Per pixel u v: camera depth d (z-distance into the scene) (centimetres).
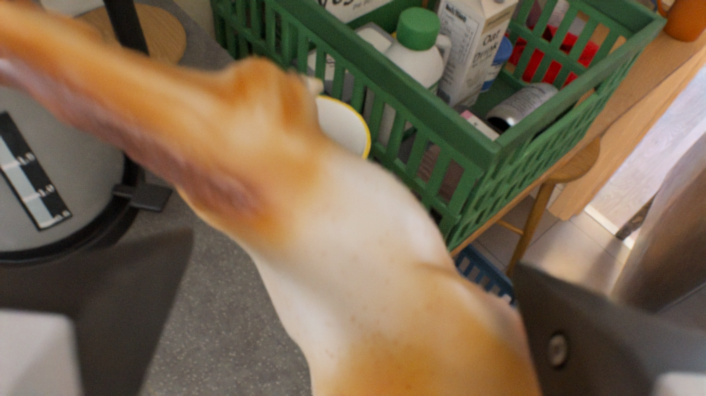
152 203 43.7
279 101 14.1
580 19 100.3
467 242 69.5
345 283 12.1
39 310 7.4
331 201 12.8
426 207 59.5
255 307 43.7
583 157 121.3
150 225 47.1
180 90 12.6
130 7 41.5
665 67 95.3
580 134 76.9
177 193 49.4
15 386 5.8
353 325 11.8
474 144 47.9
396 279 11.9
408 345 11.3
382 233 12.5
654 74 93.7
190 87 13.0
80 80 11.5
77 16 62.3
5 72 11.3
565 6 88.8
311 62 71.9
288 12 59.9
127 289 8.9
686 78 120.9
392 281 11.9
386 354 11.4
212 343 41.6
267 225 12.7
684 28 98.1
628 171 182.1
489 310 12.2
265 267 13.6
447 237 66.3
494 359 11.6
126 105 11.8
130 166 48.6
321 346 12.3
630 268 112.3
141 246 10.9
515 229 138.7
